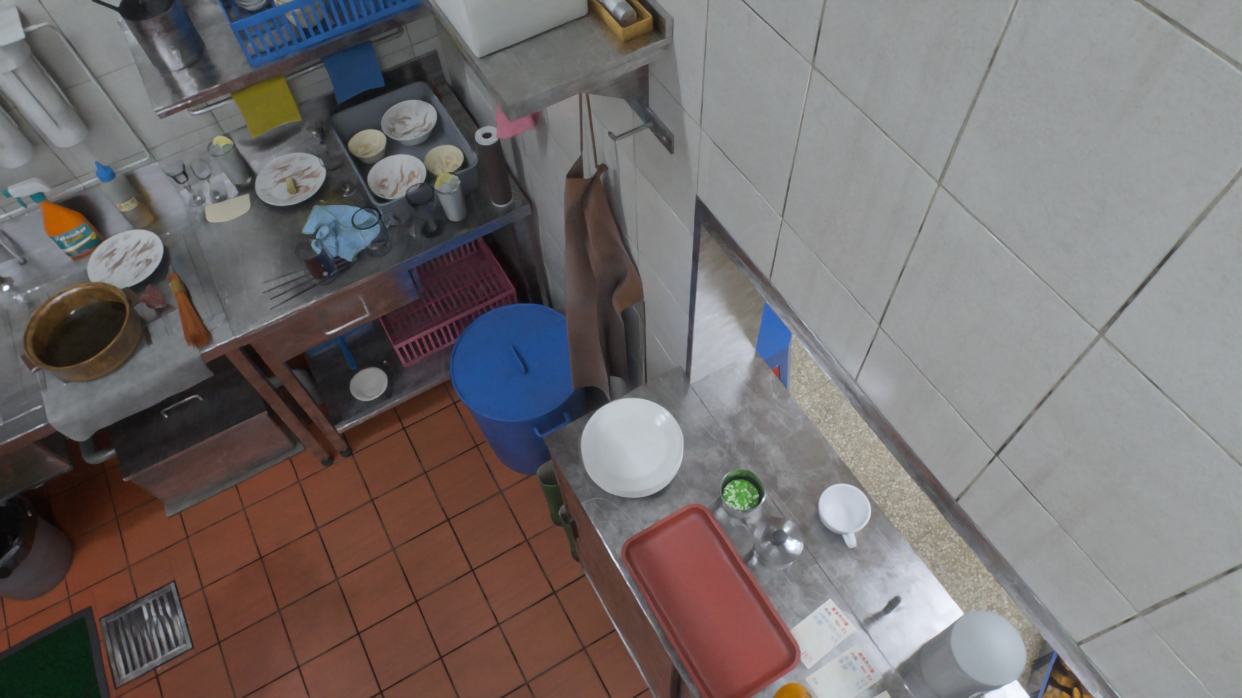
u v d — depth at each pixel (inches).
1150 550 30.23
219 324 86.54
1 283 90.03
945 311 34.66
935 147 30.62
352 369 113.39
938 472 41.24
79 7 77.45
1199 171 21.93
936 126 30.07
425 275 121.13
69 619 104.80
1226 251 22.29
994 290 31.32
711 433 68.54
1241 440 24.60
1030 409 32.64
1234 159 20.96
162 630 103.71
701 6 41.08
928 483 42.41
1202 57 20.51
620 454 66.32
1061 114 25.00
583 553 90.86
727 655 59.31
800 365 118.73
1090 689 37.28
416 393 112.08
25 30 73.92
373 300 92.64
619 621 89.50
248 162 98.65
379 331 116.92
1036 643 97.59
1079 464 31.55
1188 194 22.51
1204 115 21.13
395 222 91.67
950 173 30.55
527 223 103.26
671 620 60.78
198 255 91.56
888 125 32.45
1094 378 28.79
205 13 81.49
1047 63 24.62
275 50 78.01
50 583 106.06
